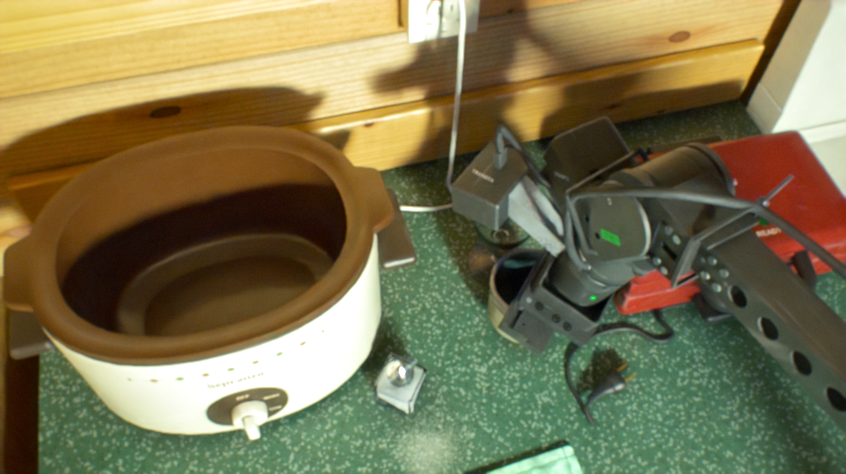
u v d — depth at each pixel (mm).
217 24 706
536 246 855
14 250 626
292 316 596
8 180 778
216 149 699
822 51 856
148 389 614
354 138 852
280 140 704
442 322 798
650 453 723
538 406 748
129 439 720
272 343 600
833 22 825
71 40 311
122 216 707
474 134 904
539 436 730
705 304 776
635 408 749
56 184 785
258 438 723
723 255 480
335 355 675
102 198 677
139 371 587
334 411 740
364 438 725
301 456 714
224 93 775
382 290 818
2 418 822
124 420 730
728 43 927
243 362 604
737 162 809
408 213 877
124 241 727
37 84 705
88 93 729
